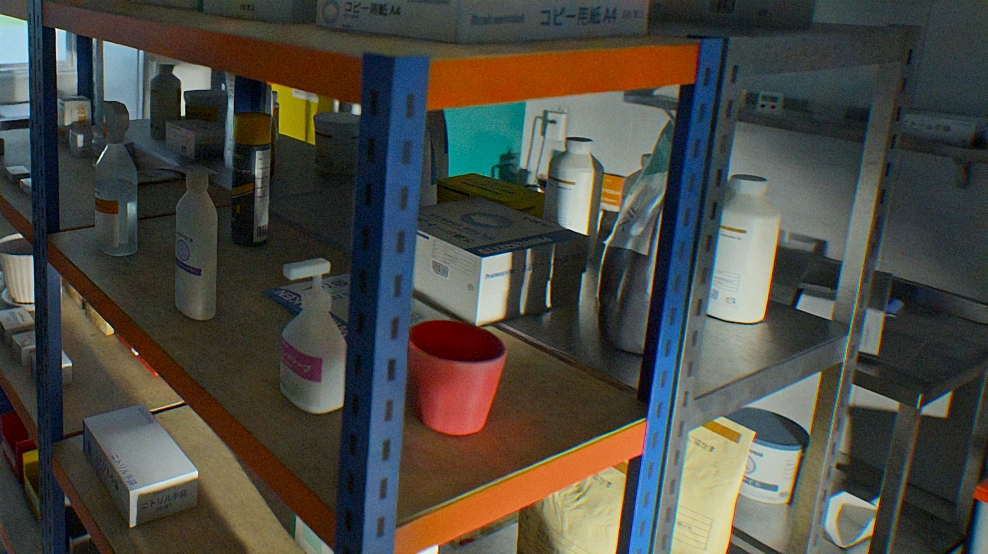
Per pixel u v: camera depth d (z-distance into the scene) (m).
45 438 1.599
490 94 0.709
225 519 1.399
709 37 0.877
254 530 1.373
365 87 0.677
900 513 2.612
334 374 0.930
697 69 0.855
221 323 1.164
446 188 1.635
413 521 0.764
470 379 0.870
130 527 1.375
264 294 1.251
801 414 2.993
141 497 1.373
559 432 0.908
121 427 1.544
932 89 2.587
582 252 1.238
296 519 1.338
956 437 2.602
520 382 1.015
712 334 1.157
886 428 2.766
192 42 0.940
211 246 1.152
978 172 2.505
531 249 1.183
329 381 0.928
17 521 2.018
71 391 1.800
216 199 1.761
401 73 0.650
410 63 0.653
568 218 1.424
